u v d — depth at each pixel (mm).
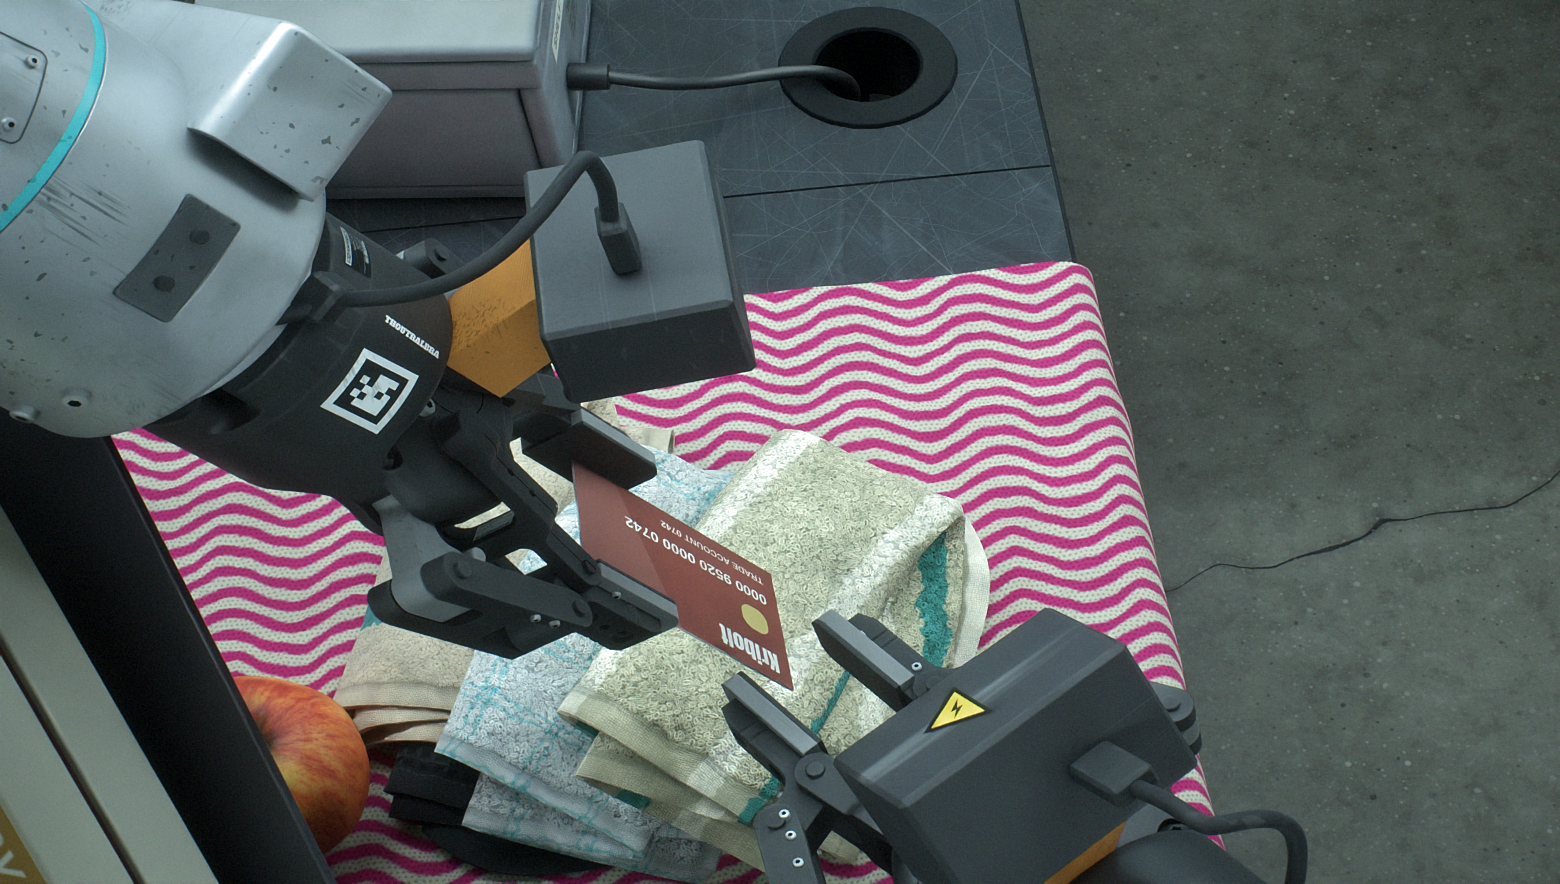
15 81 532
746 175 1037
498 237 1022
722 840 838
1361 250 2185
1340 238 2193
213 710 657
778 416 965
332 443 622
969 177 1033
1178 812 546
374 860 863
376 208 1033
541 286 620
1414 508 2030
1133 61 2321
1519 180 2225
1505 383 2099
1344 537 2017
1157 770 589
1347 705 1929
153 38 603
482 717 840
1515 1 2351
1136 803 588
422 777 860
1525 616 1970
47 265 546
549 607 657
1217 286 2167
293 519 945
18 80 533
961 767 561
